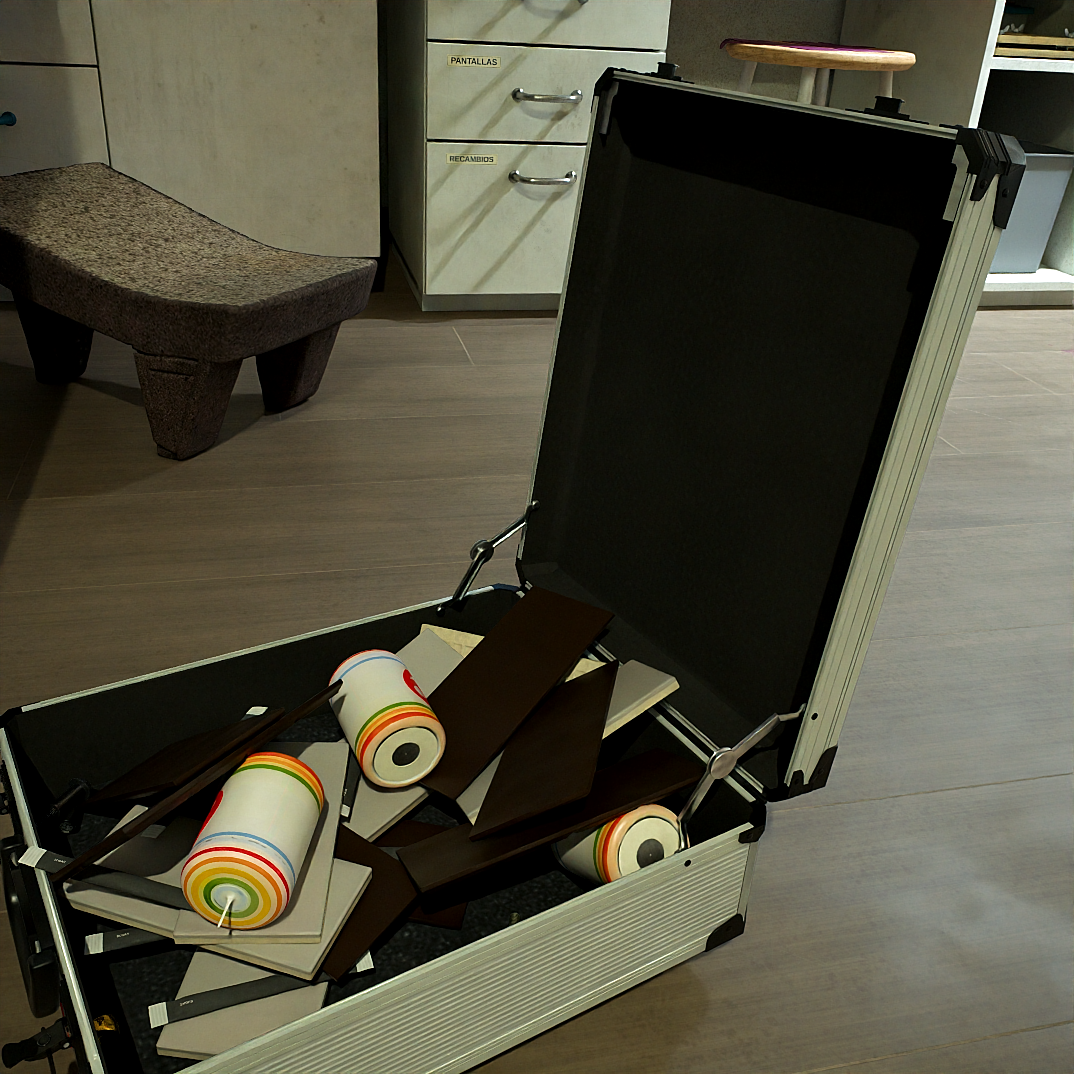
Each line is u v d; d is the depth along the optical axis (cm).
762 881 73.7
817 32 236.5
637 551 75.7
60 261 123.8
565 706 68.9
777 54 174.4
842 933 70.0
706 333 67.8
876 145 55.8
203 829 54.1
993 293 214.7
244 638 96.4
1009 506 130.6
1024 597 110.9
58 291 125.5
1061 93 217.4
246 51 166.3
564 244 184.9
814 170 59.4
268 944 54.6
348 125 174.6
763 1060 61.4
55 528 112.6
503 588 83.0
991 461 143.1
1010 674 98.0
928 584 112.2
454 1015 53.7
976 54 189.6
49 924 53.5
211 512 117.7
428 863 58.6
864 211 56.9
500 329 183.4
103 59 162.4
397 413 146.6
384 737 63.9
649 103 70.2
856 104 228.4
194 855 52.3
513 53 168.9
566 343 76.5
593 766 58.2
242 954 54.4
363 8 167.4
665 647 74.1
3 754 62.9
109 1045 53.5
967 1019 64.7
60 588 102.2
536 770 61.7
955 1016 64.8
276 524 116.1
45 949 52.5
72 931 60.6
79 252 126.7
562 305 75.2
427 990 51.8
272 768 57.0
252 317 117.8
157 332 121.2
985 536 123.0
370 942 56.9
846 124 56.5
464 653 76.6
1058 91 218.2
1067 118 216.2
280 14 165.1
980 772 85.4
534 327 185.6
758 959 67.8
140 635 95.9
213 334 117.6
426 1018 52.6
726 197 65.2
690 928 62.1
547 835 57.6
